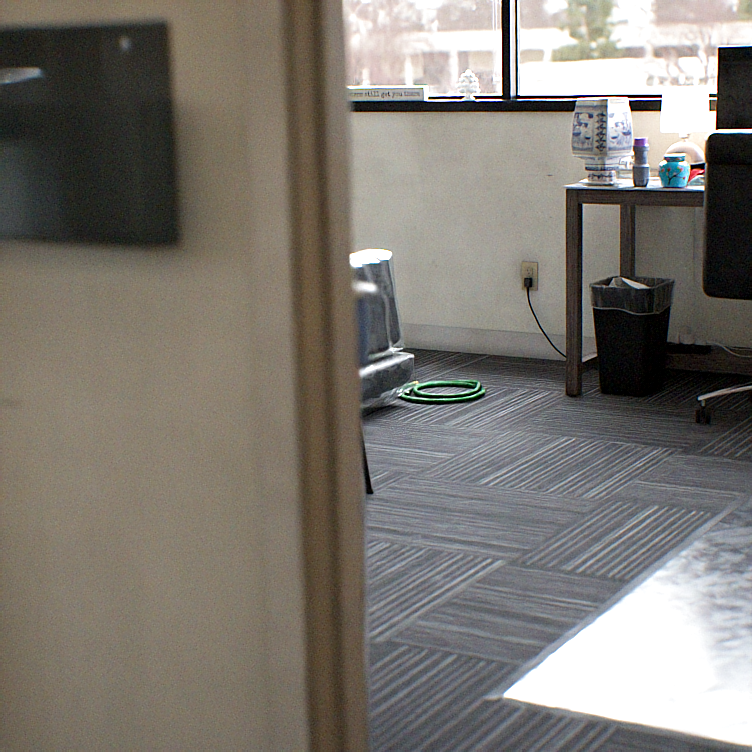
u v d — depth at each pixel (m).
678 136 6.029
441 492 4.585
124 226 2.121
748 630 3.453
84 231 2.001
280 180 1.826
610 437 5.171
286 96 1.806
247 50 1.816
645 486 4.594
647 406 5.594
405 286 6.747
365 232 6.796
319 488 1.922
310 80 1.835
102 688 2.131
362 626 2.038
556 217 6.341
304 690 1.944
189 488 1.992
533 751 2.897
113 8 1.914
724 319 6.071
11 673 2.212
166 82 1.895
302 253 1.849
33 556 2.150
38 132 2.165
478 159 6.466
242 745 2.026
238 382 1.924
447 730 2.995
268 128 1.821
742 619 3.519
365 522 4.314
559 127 6.264
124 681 2.108
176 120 1.898
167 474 2.006
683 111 5.784
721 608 3.590
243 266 1.888
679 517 4.289
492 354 6.593
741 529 4.161
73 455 2.080
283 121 1.809
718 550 3.996
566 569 3.889
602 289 5.703
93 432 2.055
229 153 1.869
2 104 2.188
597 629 3.480
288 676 1.953
